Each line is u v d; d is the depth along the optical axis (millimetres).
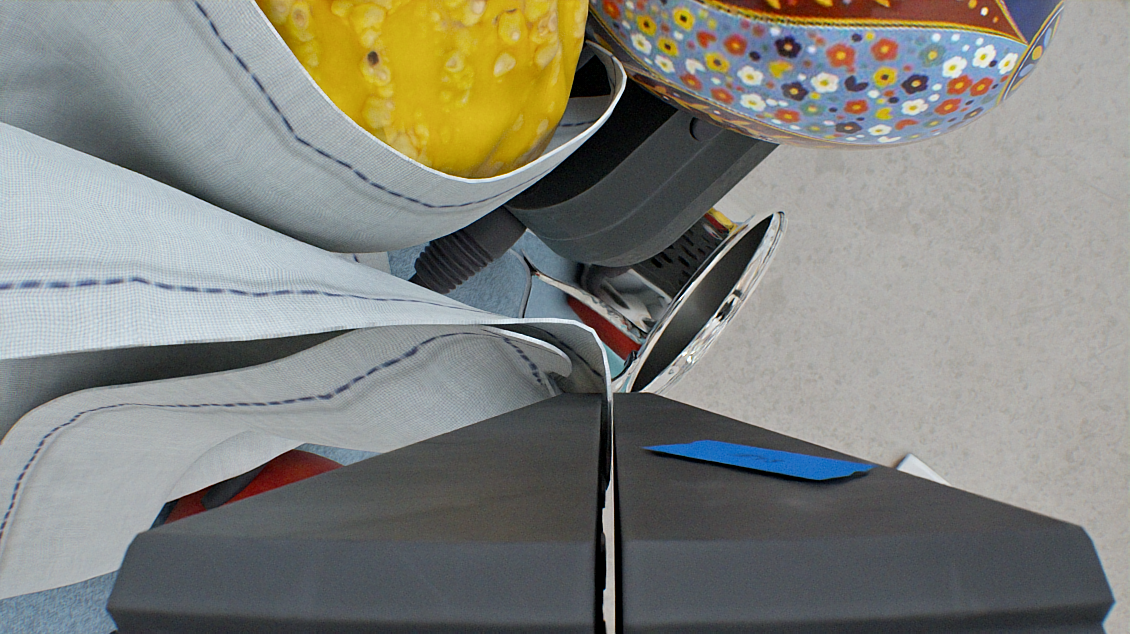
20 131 116
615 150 212
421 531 55
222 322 108
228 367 197
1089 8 399
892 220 474
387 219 139
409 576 51
